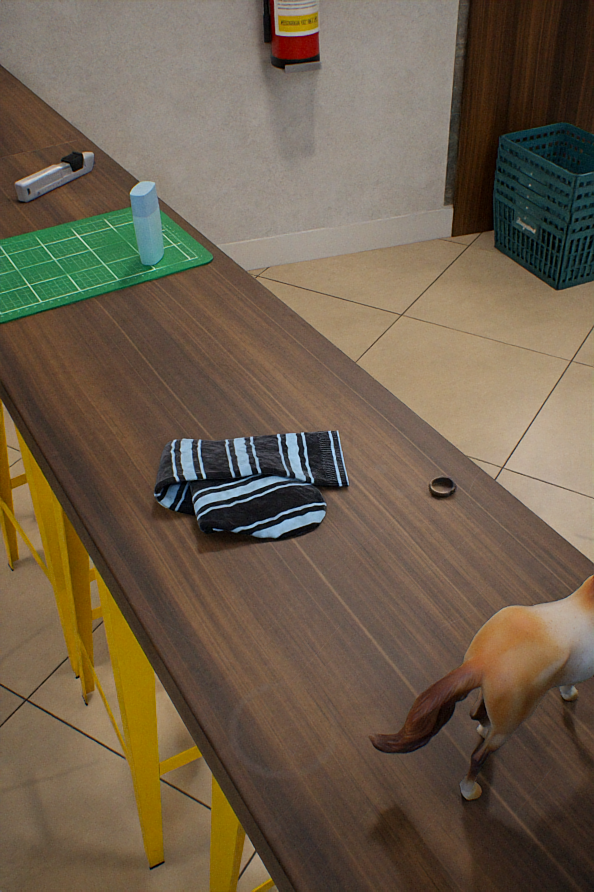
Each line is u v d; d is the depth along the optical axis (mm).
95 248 1173
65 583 1610
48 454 838
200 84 2870
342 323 3001
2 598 2072
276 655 647
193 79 2855
